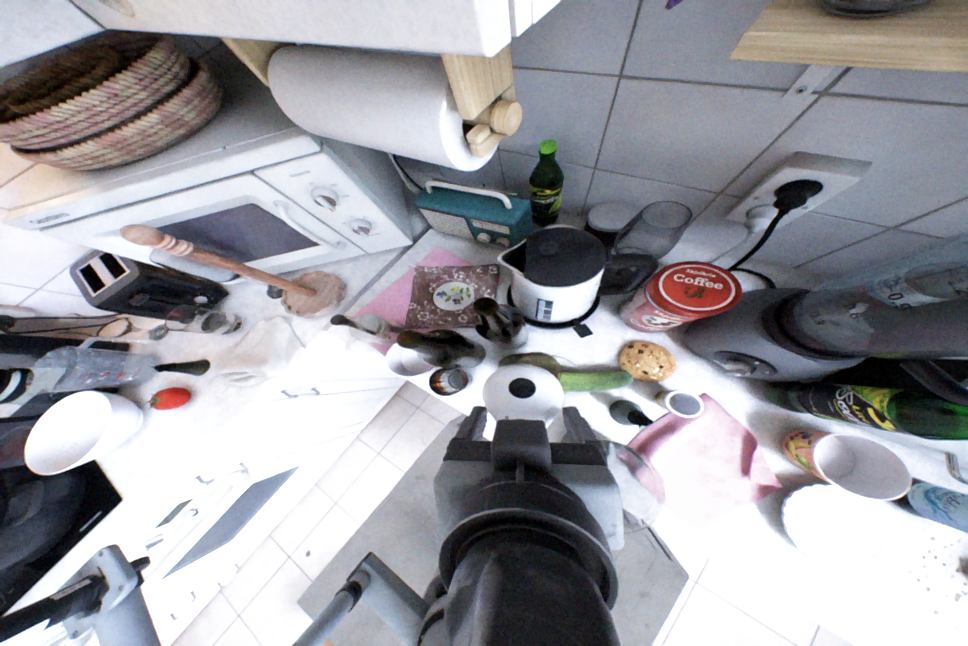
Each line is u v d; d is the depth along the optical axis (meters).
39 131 0.336
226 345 0.649
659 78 0.312
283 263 0.643
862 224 0.361
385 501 0.484
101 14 0.209
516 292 0.434
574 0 0.282
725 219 0.452
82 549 0.517
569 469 0.116
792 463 0.386
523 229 0.539
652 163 0.416
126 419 0.556
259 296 0.693
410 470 0.497
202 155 0.383
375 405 1.173
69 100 0.318
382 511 0.478
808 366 0.329
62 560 0.515
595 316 0.519
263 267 0.647
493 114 0.204
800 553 0.350
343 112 0.243
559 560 0.075
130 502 0.537
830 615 0.326
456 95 0.183
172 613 0.899
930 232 0.334
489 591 0.064
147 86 0.346
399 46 0.119
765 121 0.305
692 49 0.276
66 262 0.636
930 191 0.297
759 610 0.909
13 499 0.481
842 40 0.172
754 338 0.347
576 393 0.472
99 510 0.537
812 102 0.274
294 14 0.128
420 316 0.572
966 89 0.224
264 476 0.831
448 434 0.509
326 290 0.639
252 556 1.243
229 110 0.418
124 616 0.228
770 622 0.895
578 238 0.345
